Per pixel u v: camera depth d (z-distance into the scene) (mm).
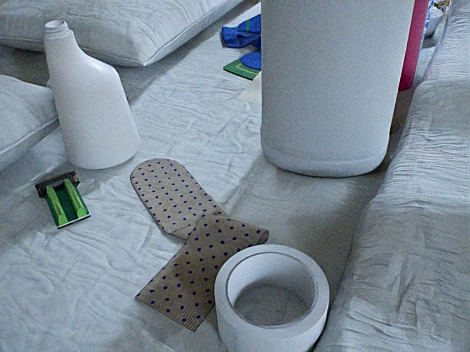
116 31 757
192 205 541
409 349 344
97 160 586
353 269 406
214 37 965
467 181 497
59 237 511
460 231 366
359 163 551
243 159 614
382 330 362
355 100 495
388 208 402
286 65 490
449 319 353
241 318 363
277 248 420
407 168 536
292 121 529
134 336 408
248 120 693
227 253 476
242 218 523
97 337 408
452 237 368
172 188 567
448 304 358
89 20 785
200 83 798
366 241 405
